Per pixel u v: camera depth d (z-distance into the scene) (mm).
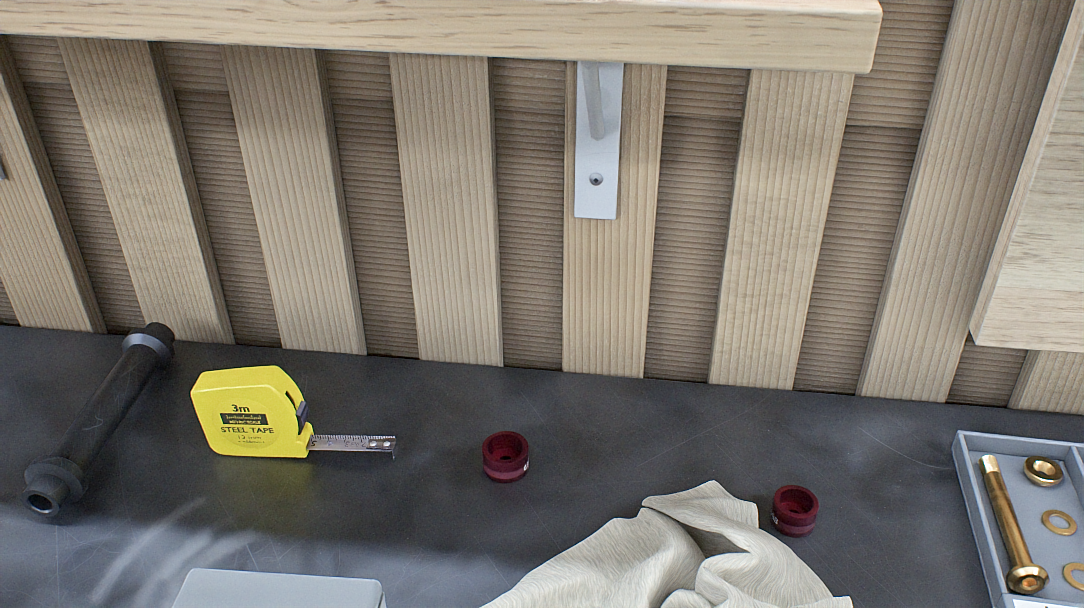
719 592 418
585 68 414
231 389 516
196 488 527
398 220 587
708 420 572
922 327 560
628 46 310
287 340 632
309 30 321
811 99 488
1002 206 508
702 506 473
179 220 586
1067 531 495
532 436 561
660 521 476
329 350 633
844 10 295
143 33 330
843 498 520
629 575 448
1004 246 486
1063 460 539
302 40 324
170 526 505
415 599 466
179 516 510
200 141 572
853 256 559
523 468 528
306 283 602
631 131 511
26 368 614
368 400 587
